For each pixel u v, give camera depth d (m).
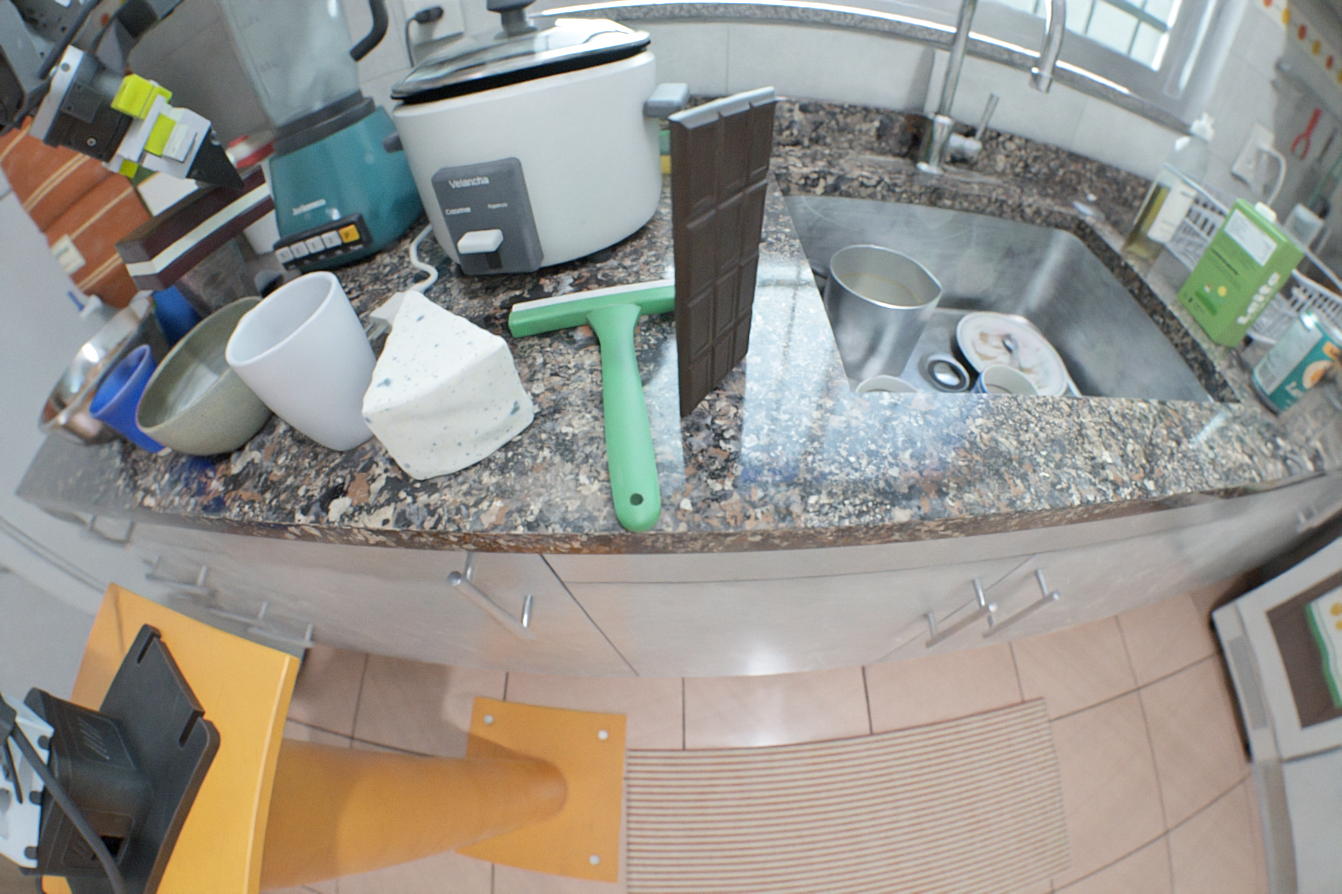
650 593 0.422
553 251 0.348
